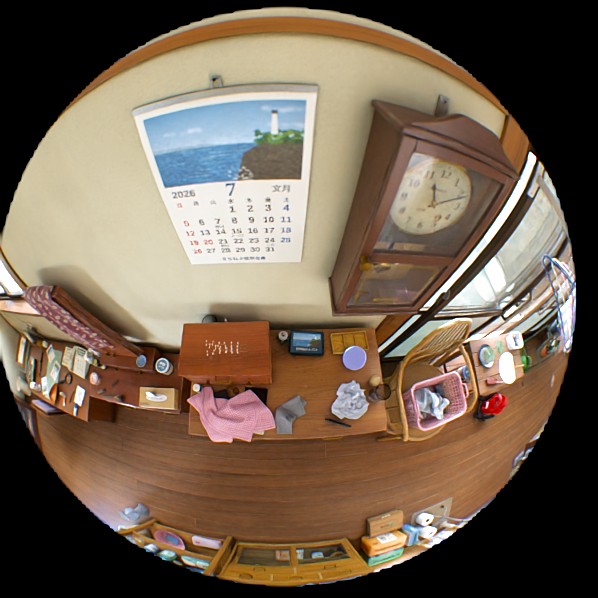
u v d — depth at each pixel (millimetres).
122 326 1142
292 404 910
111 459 1346
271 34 193
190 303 919
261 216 544
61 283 745
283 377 975
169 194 467
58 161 301
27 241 482
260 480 1411
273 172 441
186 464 1434
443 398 1311
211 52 214
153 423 1573
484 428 1487
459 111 270
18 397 1115
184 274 746
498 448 1330
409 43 157
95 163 355
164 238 595
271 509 1288
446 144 240
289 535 1159
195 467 1429
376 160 351
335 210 537
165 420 1597
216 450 1512
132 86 231
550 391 1456
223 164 418
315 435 856
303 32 184
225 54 223
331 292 746
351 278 551
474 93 208
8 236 400
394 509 1228
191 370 779
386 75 250
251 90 288
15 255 514
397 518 1101
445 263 495
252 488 1375
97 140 308
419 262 495
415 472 1386
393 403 1338
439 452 1448
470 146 238
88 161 344
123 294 845
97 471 1239
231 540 1068
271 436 853
